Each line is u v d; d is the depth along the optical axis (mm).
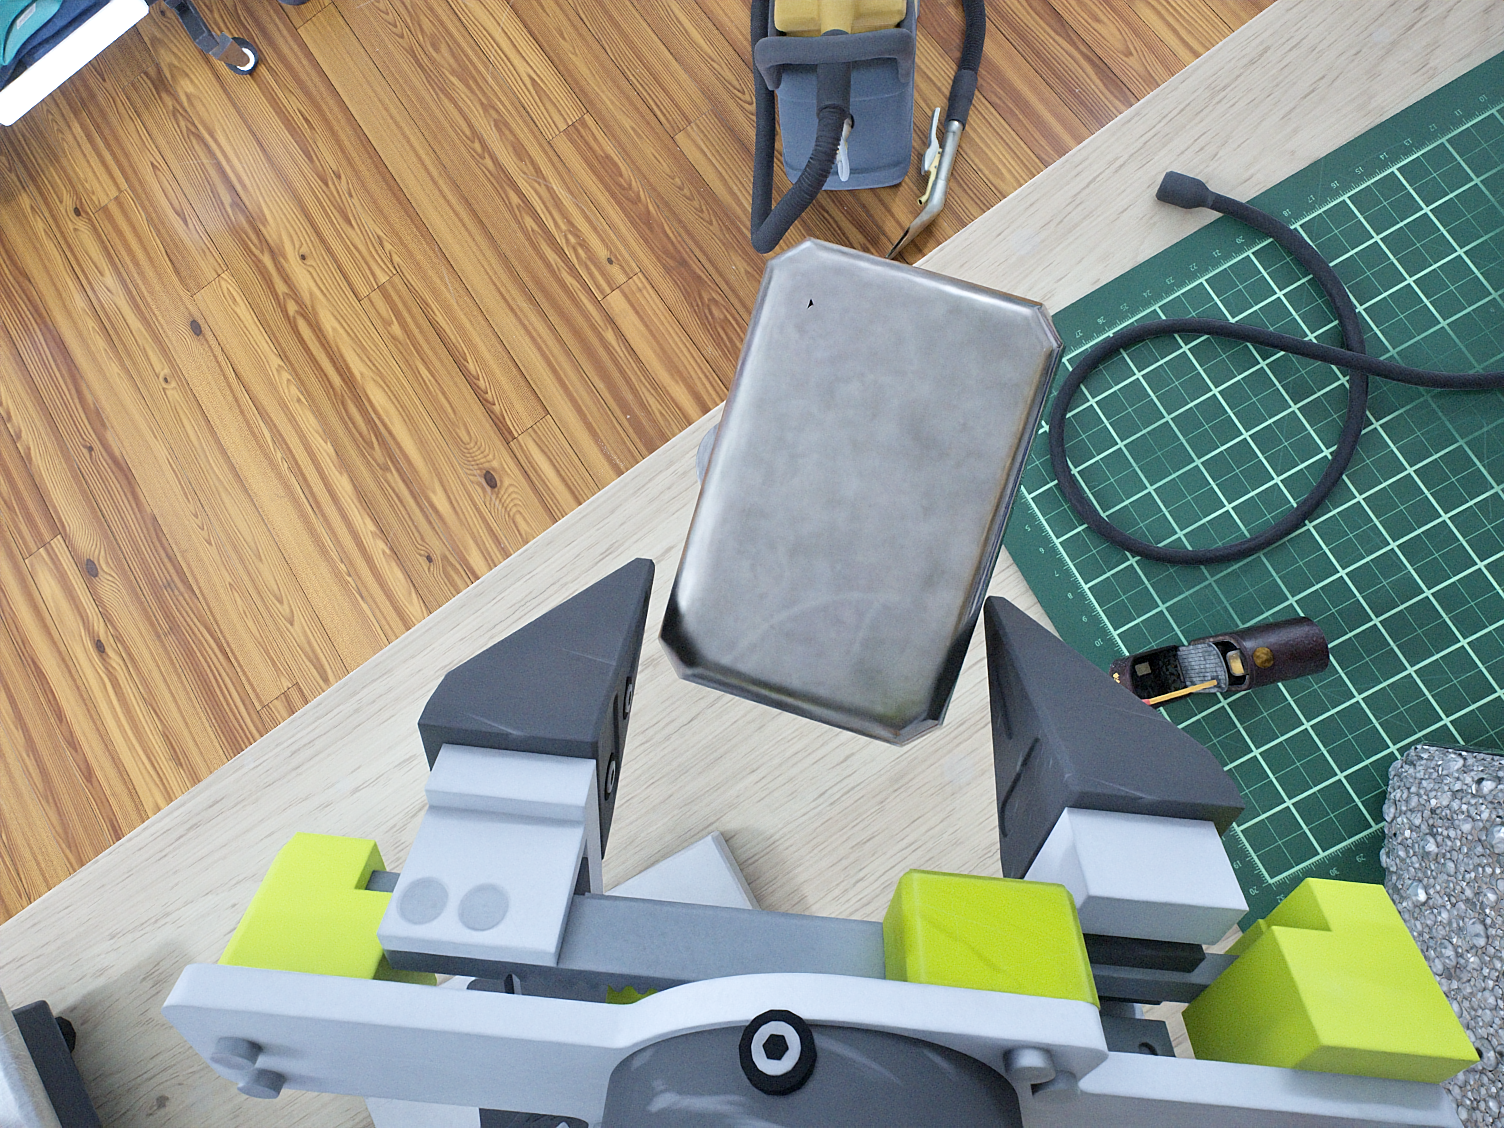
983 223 429
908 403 152
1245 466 391
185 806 459
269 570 1462
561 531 445
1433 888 312
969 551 154
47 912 465
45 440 1573
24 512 1560
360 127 1549
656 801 418
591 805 123
